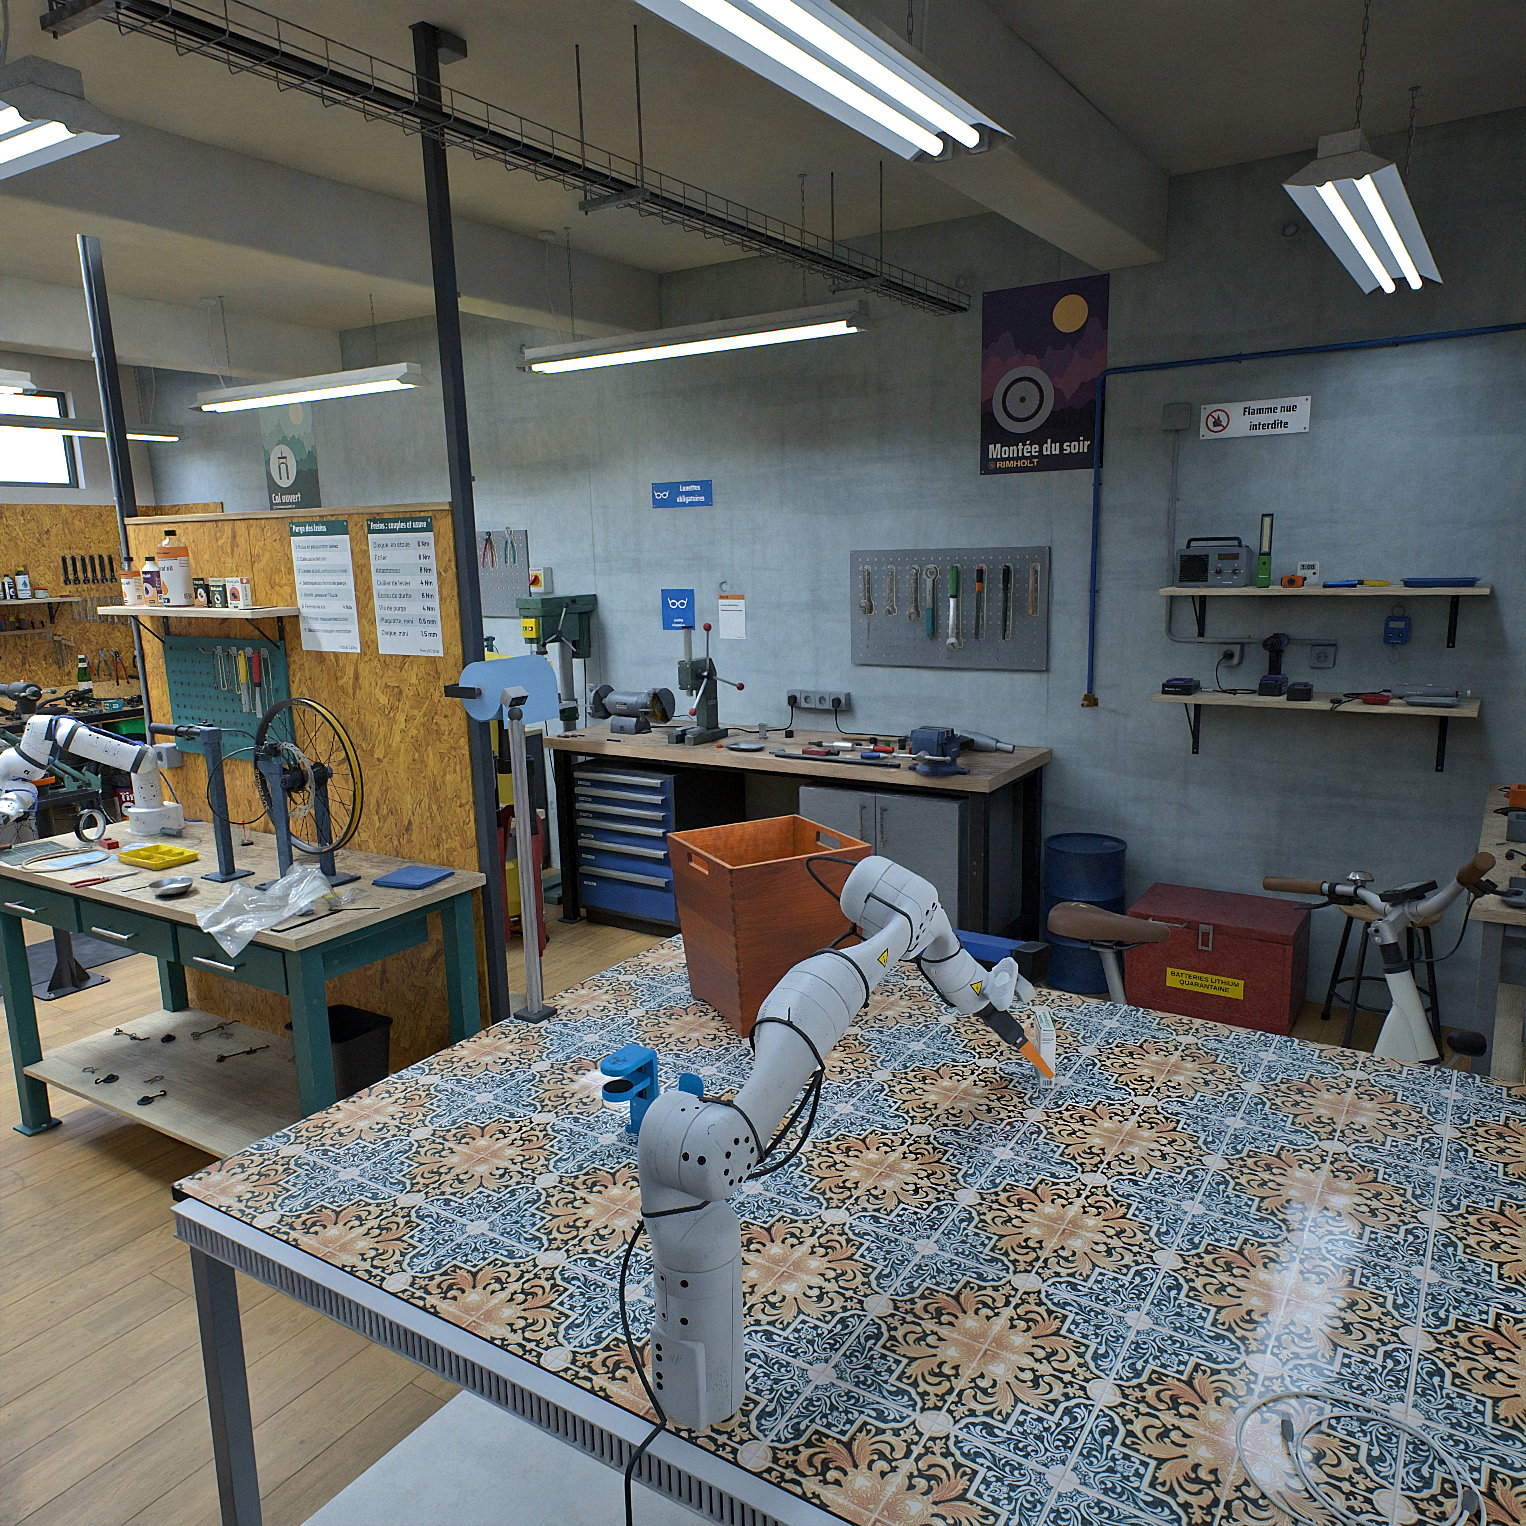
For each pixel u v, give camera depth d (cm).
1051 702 475.3
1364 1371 124.9
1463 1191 157.4
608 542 586.9
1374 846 419.8
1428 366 386.0
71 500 750.2
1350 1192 157.6
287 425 705.3
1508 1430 116.9
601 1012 223.3
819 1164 167.3
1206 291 417.8
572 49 295.3
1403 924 230.7
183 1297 286.2
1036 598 469.3
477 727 311.5
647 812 514.9
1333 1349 128.2
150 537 377.6
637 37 289.2
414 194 412.1
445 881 312.6
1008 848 481.8
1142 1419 118.8
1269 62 318.7
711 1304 116.9
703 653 566.8
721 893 205.5
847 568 515.5
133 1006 469.6
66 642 751.5
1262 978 406.3
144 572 363.2
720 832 229.4
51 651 747.1
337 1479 229.4
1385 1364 125.9
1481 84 342.3
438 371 629.8
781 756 473.2
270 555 345.7
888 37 185.3
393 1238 152.8
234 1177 169.0
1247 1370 125.3
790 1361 128.0
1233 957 410.4
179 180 351.9
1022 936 490.7
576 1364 128.6
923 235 470.4
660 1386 120.3
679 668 509.3
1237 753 439.5
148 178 344.3
